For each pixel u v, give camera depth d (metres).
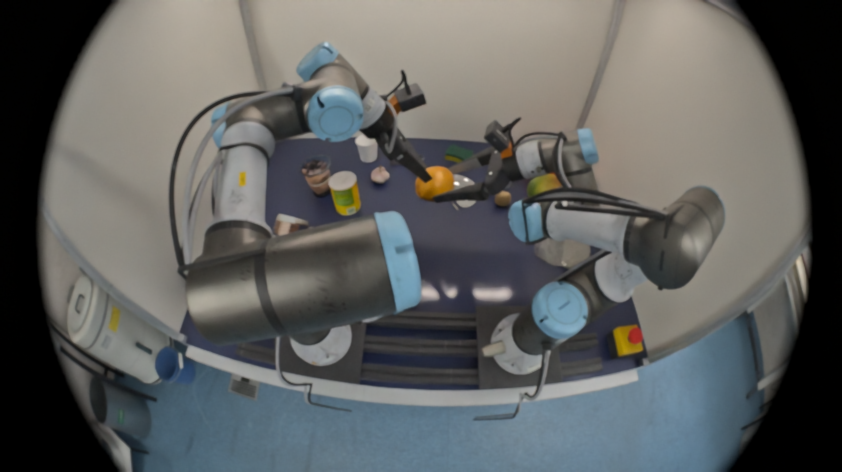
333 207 0.798
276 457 0.927
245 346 0.495
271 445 0.963
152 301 0.429
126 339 0.774
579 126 0.917
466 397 0.494
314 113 0.256
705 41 0.278
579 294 0.378
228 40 0.580
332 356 0.480
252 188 0.212
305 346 0.436
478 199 0.503
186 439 0.848
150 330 0.996
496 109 0.924
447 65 0.805
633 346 0.492
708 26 0.245
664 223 0.191
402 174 0.899
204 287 0.145
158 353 0.975
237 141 0.225
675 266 0.182
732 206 0.308
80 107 0.163
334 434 1.051
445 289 0.648
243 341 0.165
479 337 0.539
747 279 0.258
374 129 0.410
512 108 0.914
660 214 0.192
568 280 0.424
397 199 0.826
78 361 0.393
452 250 0.718
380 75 0.838
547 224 0.352
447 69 0.816
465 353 0.524
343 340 0.490
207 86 0.557
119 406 0.606
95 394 0.522
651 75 0.506
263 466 0.880
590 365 0.500
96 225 0.268
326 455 0.978
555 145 0.387
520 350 0.445
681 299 0.443
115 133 0.289
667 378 1.156
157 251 0.457
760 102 0.179
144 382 0.929
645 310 0.566
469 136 1.025
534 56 0.749
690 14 0.284
